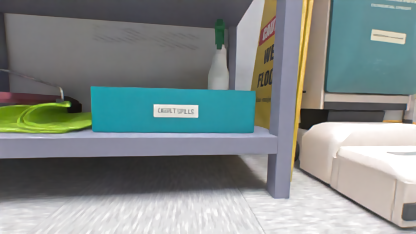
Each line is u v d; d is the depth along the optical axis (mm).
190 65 615
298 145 406
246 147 259
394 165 215
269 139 262
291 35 251
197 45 612
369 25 337
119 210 237
